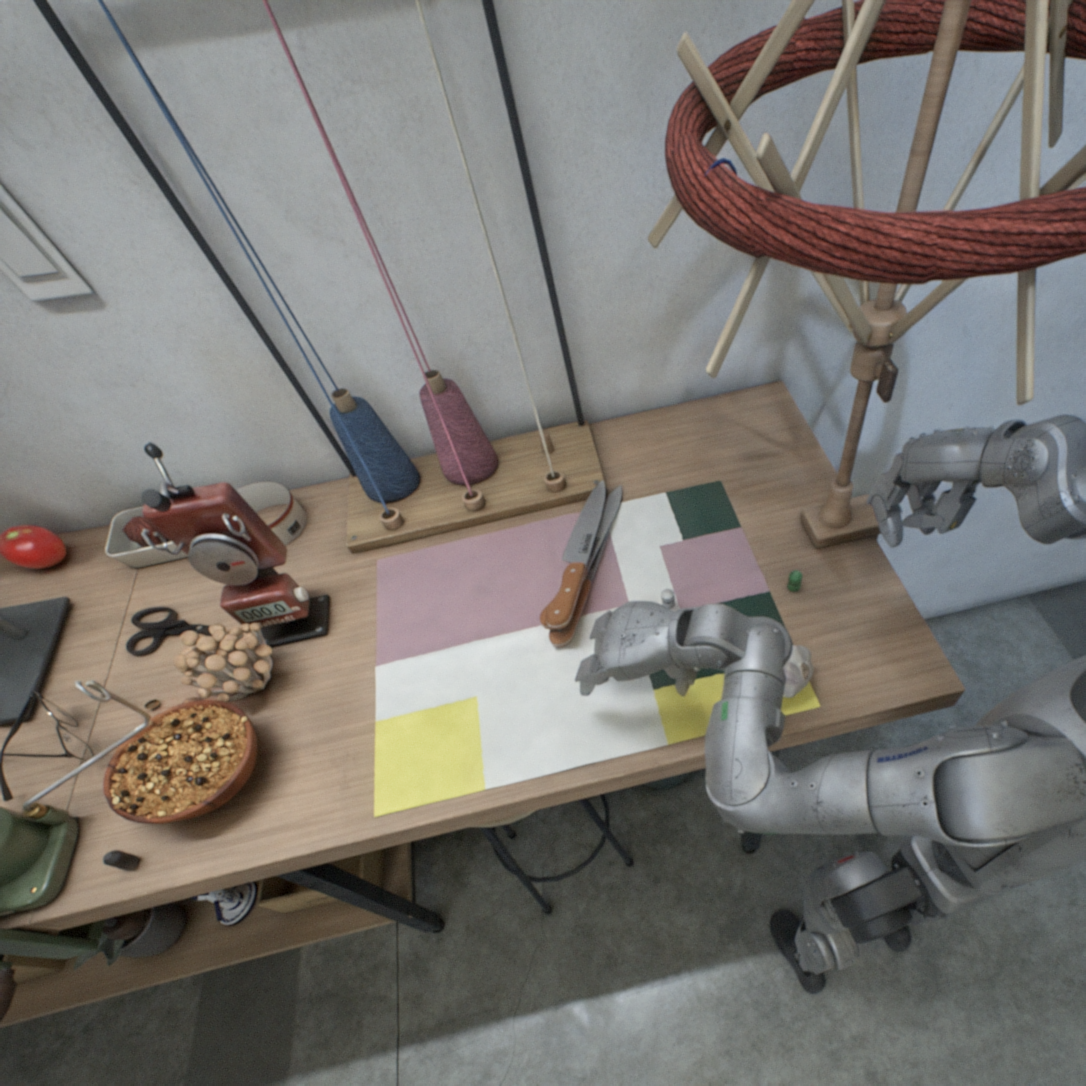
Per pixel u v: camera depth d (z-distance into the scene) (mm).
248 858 682
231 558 716
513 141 713
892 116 777
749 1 671
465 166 646
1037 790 373
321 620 841
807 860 1492
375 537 900
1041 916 1382
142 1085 1385
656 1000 1368
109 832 715
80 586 927
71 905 675
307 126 674
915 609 768
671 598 781
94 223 707
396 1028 1389
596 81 690
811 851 1502
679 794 1609
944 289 504
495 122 698
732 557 839
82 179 679
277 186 706
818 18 562
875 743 1630
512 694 759
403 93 668
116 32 552
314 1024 1410
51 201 688
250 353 833
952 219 376
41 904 670
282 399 889
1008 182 871
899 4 560
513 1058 1337
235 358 835
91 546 970
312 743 751
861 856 780
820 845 1508
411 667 792
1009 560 1653
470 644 798
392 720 756
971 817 386
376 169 709
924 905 748
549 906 1471
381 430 865
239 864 680
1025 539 1587
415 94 670
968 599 1777
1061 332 1090
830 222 395
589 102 702
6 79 617
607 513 889
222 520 703
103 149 664
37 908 677
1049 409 1231
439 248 779
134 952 1257
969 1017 1296
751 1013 1338
